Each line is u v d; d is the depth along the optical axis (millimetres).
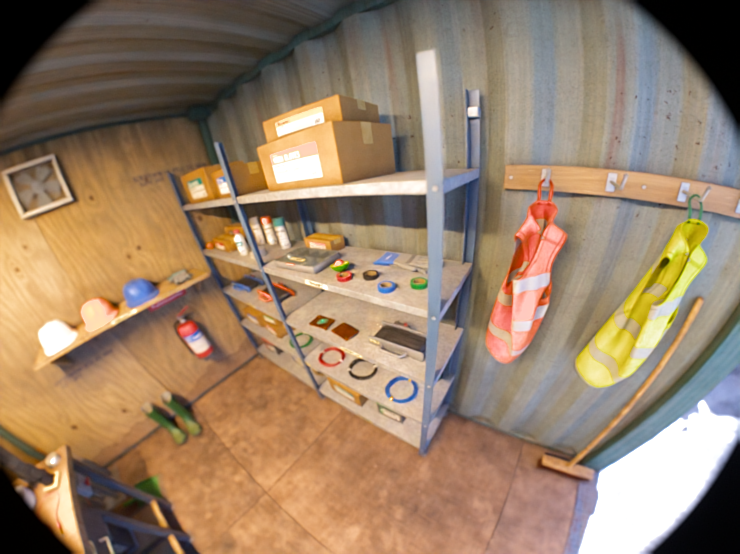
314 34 705
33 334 864
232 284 1882
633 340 557
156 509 891
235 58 815
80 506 459
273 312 1418
